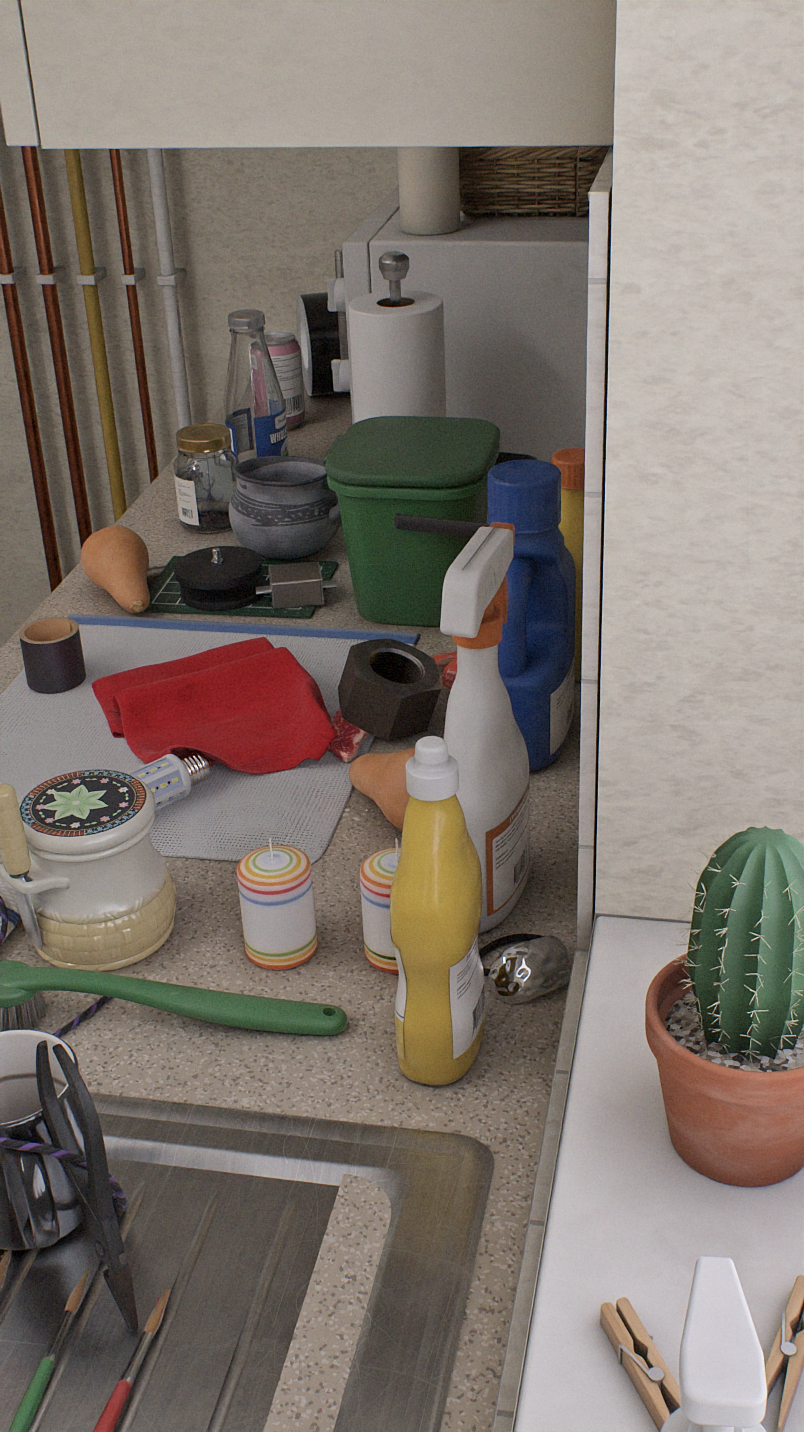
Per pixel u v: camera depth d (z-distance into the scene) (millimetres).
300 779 1315
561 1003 1056
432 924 928
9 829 1045
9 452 2616
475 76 770
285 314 2408
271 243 2359
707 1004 673
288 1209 912
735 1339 430
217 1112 974
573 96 766
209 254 2386
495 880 1105
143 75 801
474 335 1825
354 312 1671
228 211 2349
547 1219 690
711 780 819
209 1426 791
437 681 1355
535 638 1291
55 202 2394
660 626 782
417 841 923
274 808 1275
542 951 1059
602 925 864
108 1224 833
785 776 810
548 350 1816
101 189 2370
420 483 1458
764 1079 647
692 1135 690
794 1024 670
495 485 1234
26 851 1061
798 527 744
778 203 676
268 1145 951
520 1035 1030
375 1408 791
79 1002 1077
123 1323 850
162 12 784
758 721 797
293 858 1083
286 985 1084
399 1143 947
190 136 811
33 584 2731
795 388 713
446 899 926
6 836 1047
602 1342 630
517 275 1782
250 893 1071
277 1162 940
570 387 1832
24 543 2695
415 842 924
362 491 1474
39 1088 847
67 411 2503
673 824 837
